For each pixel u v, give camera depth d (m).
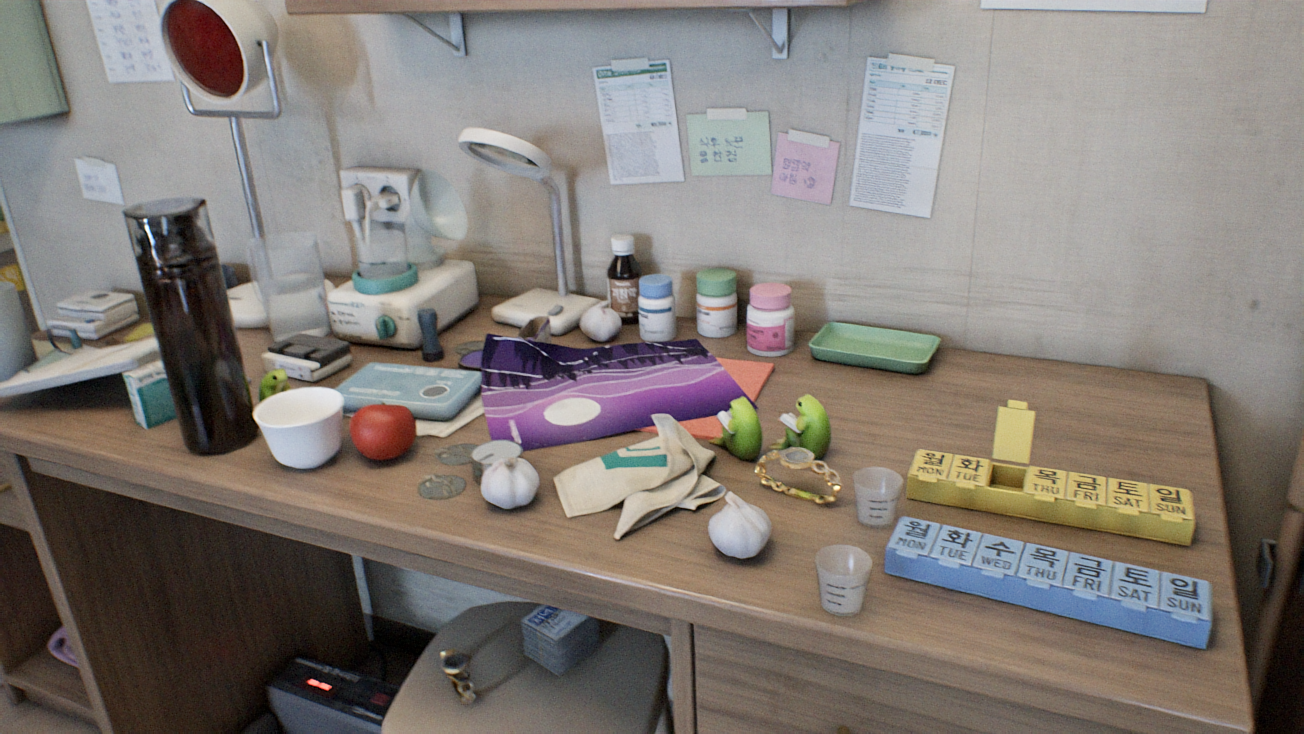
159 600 1.380
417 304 1.229
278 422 1.002
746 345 1.219
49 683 1.703
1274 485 1.097
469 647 1.197
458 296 1.318
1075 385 1.076
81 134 1.674
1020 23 1.023
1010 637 0.708
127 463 1.017
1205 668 0.670
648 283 1.215
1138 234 1.055
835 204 1.180
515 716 1.088
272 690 1.562
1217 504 0.852
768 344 1.176
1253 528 1.125
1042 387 1.075
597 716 1.082
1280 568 0.872
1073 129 1.041
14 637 1.735
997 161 1.085
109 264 1.777
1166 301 1.069
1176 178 1.019
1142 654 0.686
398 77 1.365
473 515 0.890
